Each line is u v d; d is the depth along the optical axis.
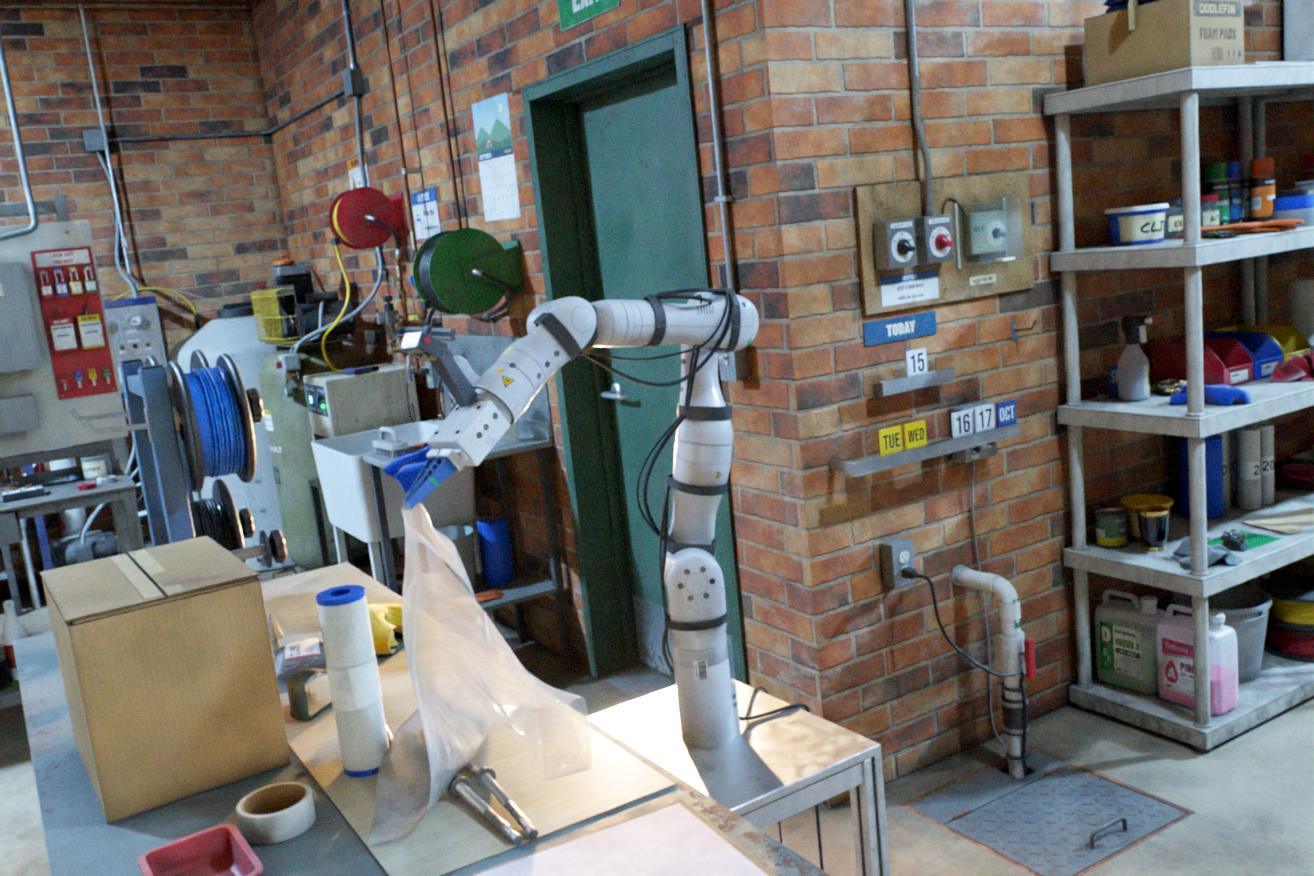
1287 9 3.597
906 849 2.752
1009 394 3.171
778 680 3.075
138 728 1.472
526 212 3.880
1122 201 3.337
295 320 5.288
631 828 1.306
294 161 6.215
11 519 3.827
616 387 3.856
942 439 3.055
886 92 2.841
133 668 1.463
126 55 6.128
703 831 1.282
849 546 2.922
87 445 4.362
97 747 1.448
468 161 4.219
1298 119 3.746
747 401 2.966
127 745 1.467
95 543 5.792
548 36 3.528
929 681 3.117
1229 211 3.436
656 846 1.261
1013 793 2.959
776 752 1.827
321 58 5.491
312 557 5.359
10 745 4.000
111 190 6.153
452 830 1.350
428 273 3.894
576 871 1.228
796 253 2.746
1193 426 2.901
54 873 1.353
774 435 2.891
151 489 2.238
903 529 3.013
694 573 1.814
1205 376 3.284
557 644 4.313
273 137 6.498
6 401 4.100
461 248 3.892
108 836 1.431
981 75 3.001
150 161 6.237
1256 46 3.593
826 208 2.780
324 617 1.484
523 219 3.909
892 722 3.060
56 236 4.224
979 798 2.952
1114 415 3.097
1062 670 3.400
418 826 1.368
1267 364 3.338
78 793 1.564
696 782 1.757
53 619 1.616
